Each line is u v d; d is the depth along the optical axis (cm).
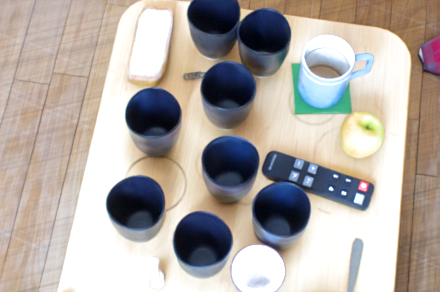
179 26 155.1
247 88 144.0
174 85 150.5
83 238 139.5
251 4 204.4
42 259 179.4
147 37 151.8
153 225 130.0
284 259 139.0
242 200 142.7
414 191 187.3
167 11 153.5
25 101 193.3
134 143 142.2
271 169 143.1
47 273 178.3
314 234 140.7
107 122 147.5
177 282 137.1
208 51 147.7
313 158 145.9
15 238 181.0
